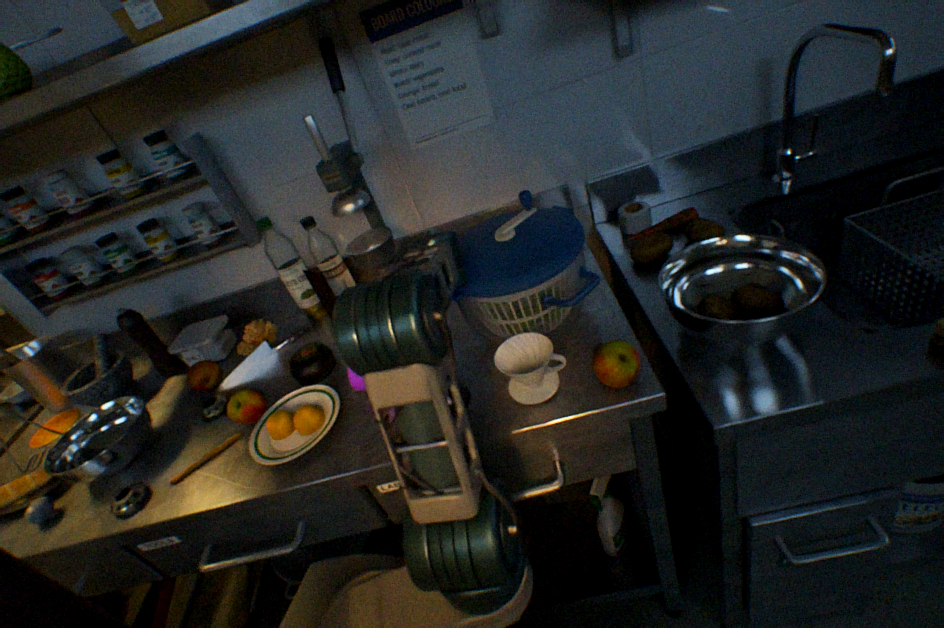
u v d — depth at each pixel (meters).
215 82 1.059
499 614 0.572
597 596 1.177
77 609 0.452
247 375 1.171
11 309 1.360
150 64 0.765
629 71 1.085
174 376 1.282
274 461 0.878
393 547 1.451
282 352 1.204
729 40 1.059
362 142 1.146
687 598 1.289
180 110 1.088
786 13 1.035
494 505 0.525
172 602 1.544
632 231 1.173
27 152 1.123
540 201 1.227
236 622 1.420
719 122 1.158
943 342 0.697
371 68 1.058
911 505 1.008
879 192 1.120
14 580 0.410
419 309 0.452
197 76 1.051
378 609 0.615
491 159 1.183
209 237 1.174
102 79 0.774
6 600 0.403
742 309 0.830
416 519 0.528
